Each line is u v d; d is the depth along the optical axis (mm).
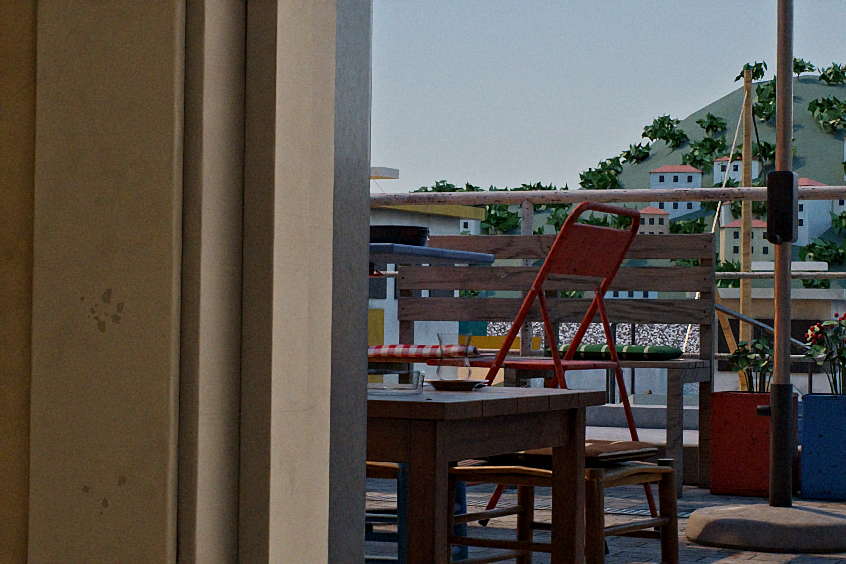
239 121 629
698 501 5788
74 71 616
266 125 628
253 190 630
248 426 628
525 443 2756
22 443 630
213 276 613
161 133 603
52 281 618
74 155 616
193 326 606
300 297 645
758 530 4526
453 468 3191
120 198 608
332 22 695
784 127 4736
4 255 635
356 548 1284
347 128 1268
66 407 614
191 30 609
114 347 608
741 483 5992
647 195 6514
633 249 6359
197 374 605
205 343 609
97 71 613
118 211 608
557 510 2921
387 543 4573
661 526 3293
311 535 681
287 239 636
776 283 4737
